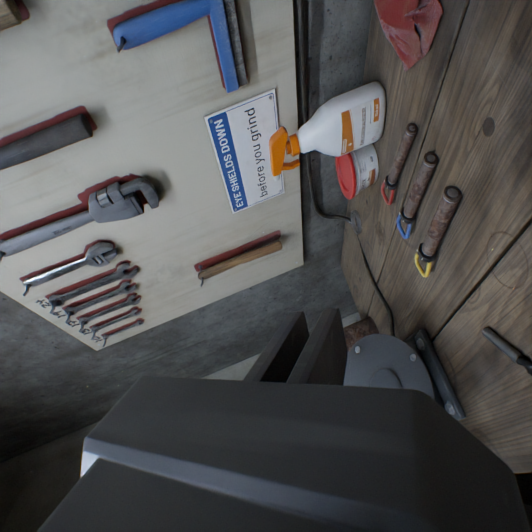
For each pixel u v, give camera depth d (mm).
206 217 825
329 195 951
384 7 476
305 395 70
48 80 498
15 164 548
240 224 887
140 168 661
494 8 347
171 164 678
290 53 587
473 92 403
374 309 987
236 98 617
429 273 584
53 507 1570
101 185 661
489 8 353
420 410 57
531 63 321
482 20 365
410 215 595
